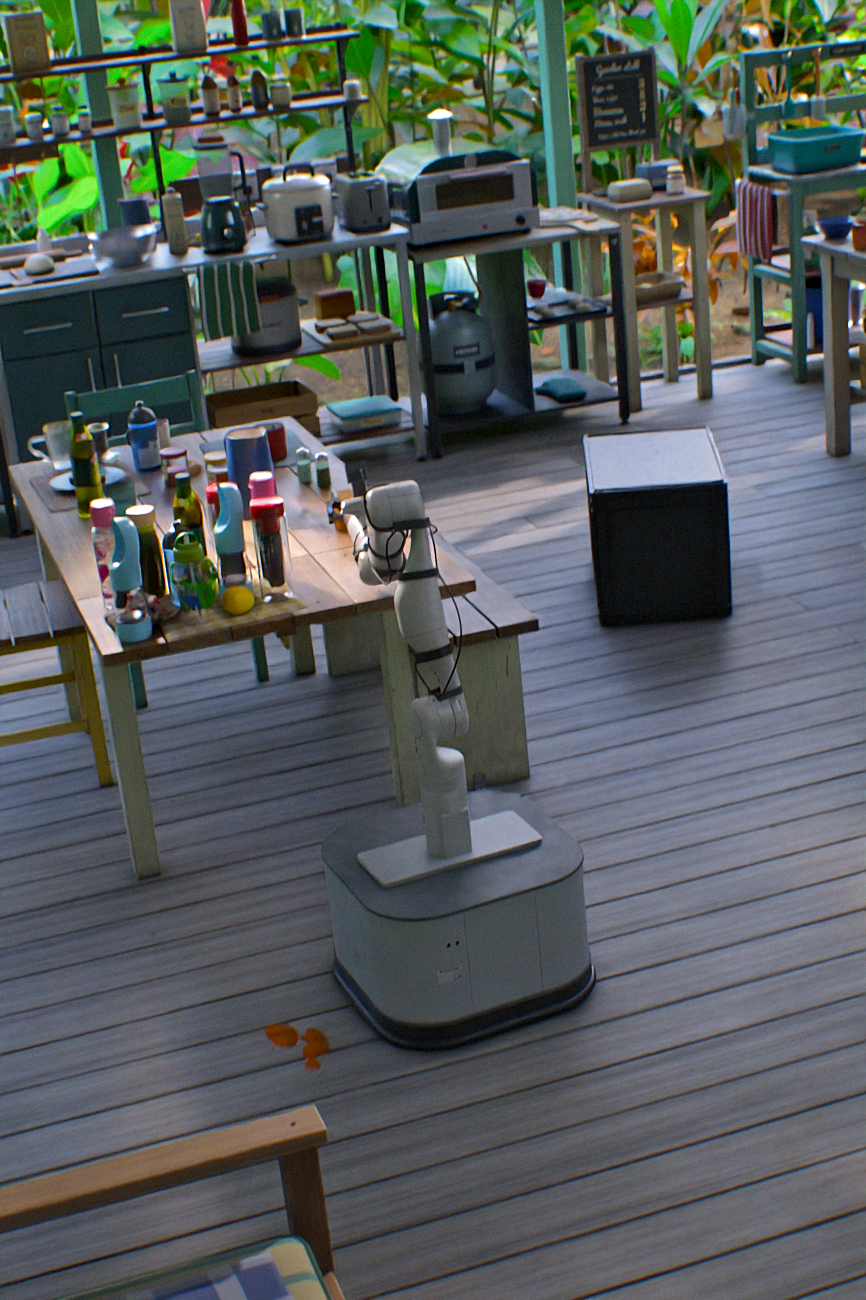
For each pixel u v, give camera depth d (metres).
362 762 5.127
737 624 5.782
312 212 7.185
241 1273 2.651
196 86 13.239
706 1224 3.293
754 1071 3.691
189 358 7.190
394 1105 3.694
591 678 5.507
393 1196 3.439
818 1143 3.469
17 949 4.371
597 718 5.251
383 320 7.544
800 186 7.915
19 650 4.950
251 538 4.567
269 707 5.521
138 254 7.089
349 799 4.930
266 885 4.552
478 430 7.984
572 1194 3.400
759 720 5.147
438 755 3.860
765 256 8.132
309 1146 2.726
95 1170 2.680
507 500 7.086
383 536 3.905
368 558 4.091
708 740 5.062
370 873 3.925
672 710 5.255
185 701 5.616
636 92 7.974
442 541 5.319
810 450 7.325
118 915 4.477
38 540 5.350
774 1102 3.594
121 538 3.995
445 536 6.773
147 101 7.360
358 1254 3.302
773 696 5.280
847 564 6.166
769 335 8.501
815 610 5.830
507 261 7.642
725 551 5.764
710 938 4.152
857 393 7.213
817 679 5.359
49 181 8.960
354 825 4.131
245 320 7.148
